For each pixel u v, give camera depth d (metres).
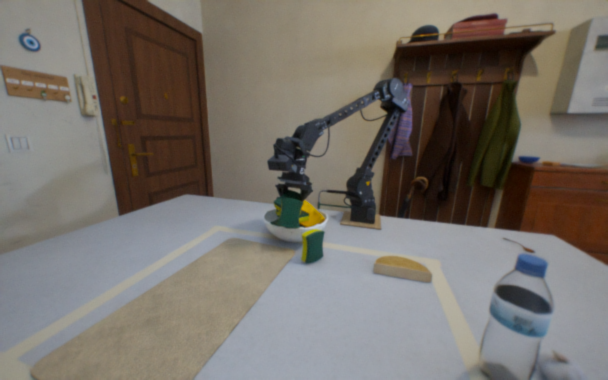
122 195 1.675
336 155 2.214
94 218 1.524
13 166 1.154
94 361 0.376
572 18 1.561
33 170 1.225
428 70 1.831
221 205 1.193
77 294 0.535
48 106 1.262
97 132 1.501
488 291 0.562
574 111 1.535
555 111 1.646
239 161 2.531
